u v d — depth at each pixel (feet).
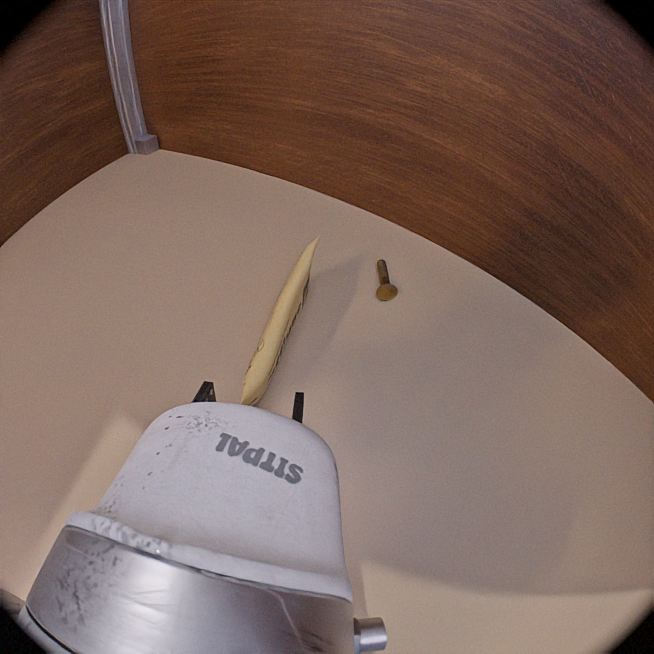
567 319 0.998
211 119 1.050
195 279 0.808
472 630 0.350
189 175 1.161
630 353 0.853
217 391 0.636
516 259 0.959
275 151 1.098
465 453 0.643
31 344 0.556
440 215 1.006
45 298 0.654
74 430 0.483
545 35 0.292
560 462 0.648
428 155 0.831
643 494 0.563
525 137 0.591
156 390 0.602
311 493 0.196
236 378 0.663
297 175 1.167
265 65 0.744
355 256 0.978
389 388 0.719
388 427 0.659
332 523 0.186
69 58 0.490
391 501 0.556
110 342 0.638
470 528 0.526
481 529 0.525
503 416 0.720
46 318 0.618
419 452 0.632
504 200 0.808
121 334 0.659
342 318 0.817
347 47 0.602
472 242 1.022
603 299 0.804
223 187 1.120
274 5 0.506
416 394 0.721
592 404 0.803
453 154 0.780
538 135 0.559
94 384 0.563
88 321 0.654
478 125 0.650
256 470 0.188
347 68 0.672
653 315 0.652
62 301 0.665
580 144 0.487
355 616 0.384
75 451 0.456
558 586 0.396
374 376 0.731
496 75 0.484
